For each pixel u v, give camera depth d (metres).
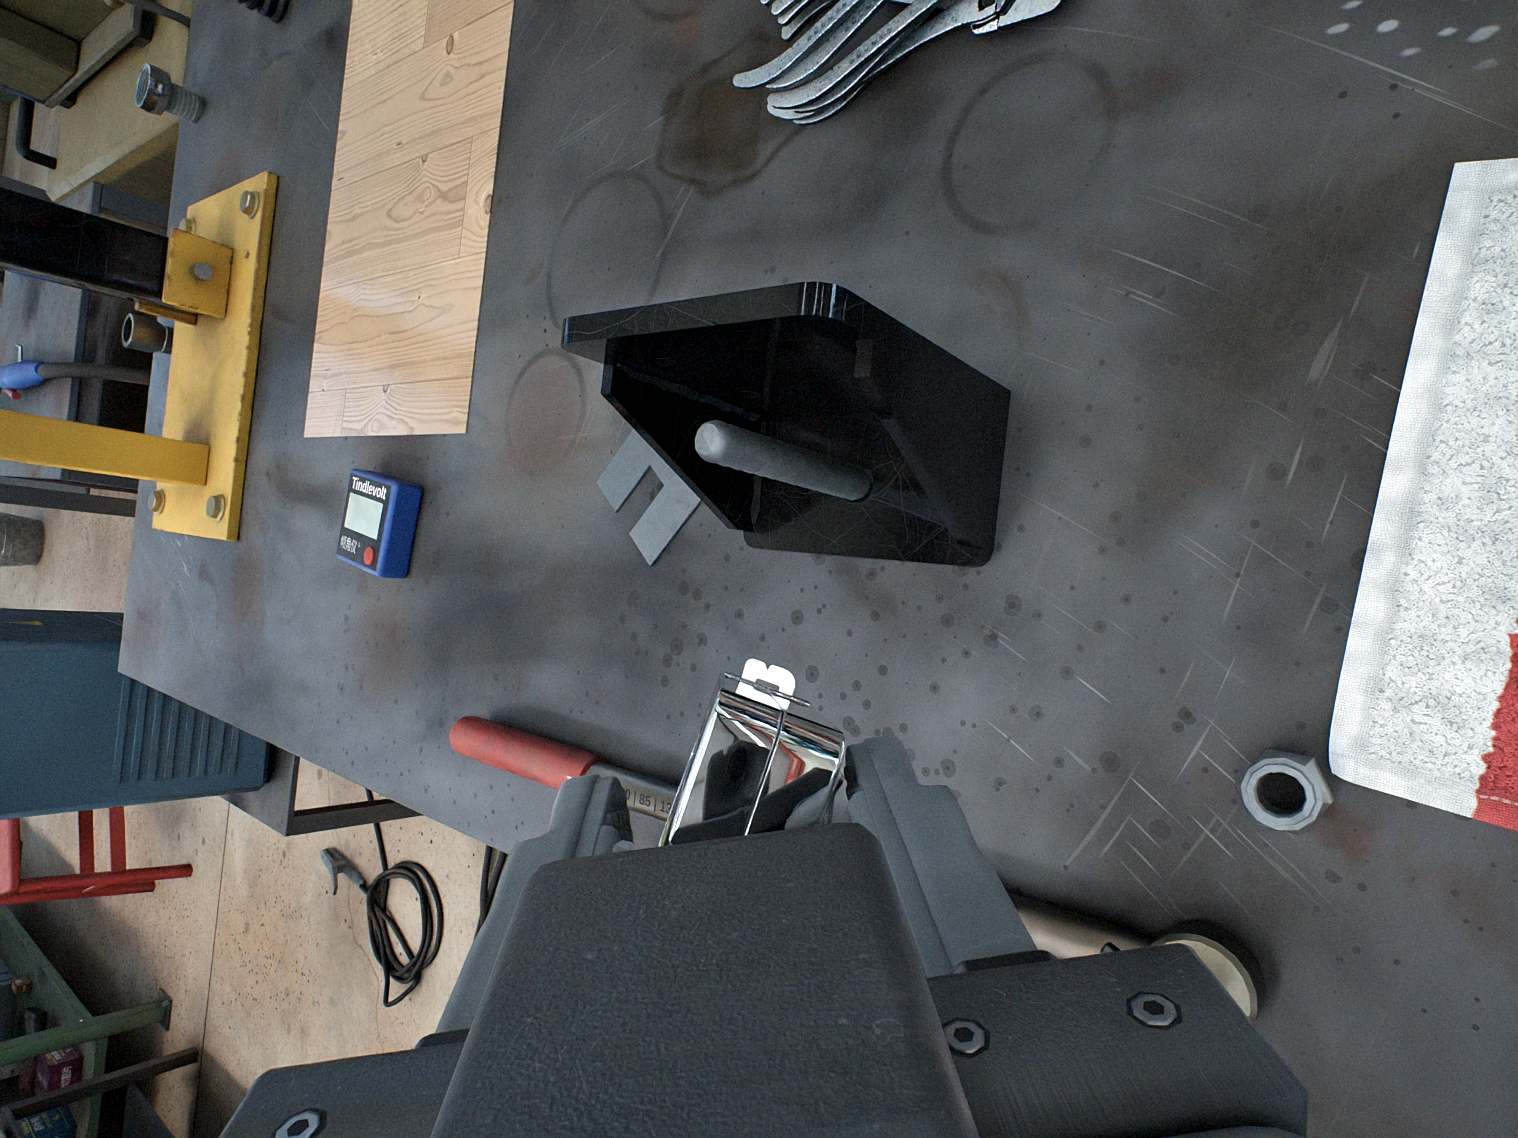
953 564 0.370
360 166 0.737
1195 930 0.300
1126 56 0.351
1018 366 0.369
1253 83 0.322
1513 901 0.262
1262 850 0.302
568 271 0.558
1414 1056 0.273
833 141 0.437
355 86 0.754
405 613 0.646
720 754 0.149
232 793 1.519
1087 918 0.325
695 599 0.471
